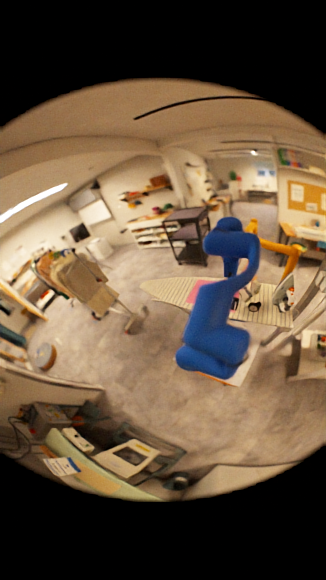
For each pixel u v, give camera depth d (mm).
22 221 2453
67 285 1418
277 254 2054
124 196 2618
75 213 3799
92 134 539
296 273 1645
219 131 748
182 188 2174
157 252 3373
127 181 2449
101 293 1839
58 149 449
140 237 3701
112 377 1480
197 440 672
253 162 3078
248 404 822
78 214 3903
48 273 1678
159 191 2464
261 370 1032
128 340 1843
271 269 1897
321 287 368
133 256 3625
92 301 1733
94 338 2037
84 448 334
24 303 2299
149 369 1456
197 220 1706
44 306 3424
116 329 2047
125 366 1560
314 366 657
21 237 2593
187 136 997
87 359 1773
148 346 1691
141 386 1316
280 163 799
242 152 2303
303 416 383
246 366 639
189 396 1099
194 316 280
